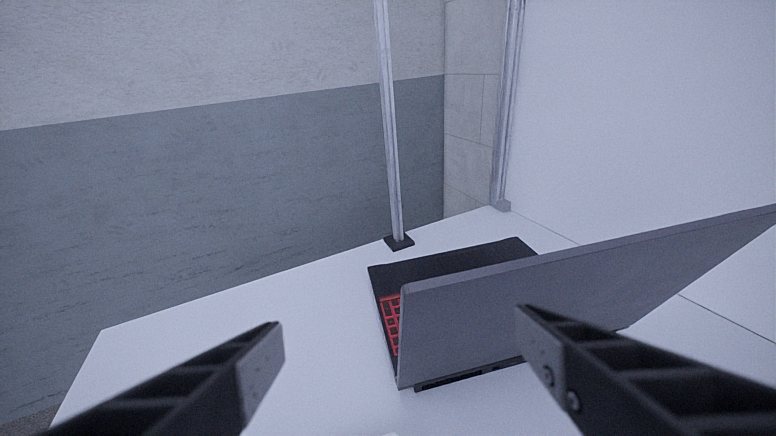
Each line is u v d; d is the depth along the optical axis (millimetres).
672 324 464
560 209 685
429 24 1140
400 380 355
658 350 58
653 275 295
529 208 769
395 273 603
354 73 1100
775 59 358
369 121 1198
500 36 936
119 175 937
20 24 734
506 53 679
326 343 490
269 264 1273
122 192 958
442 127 1349
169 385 66
